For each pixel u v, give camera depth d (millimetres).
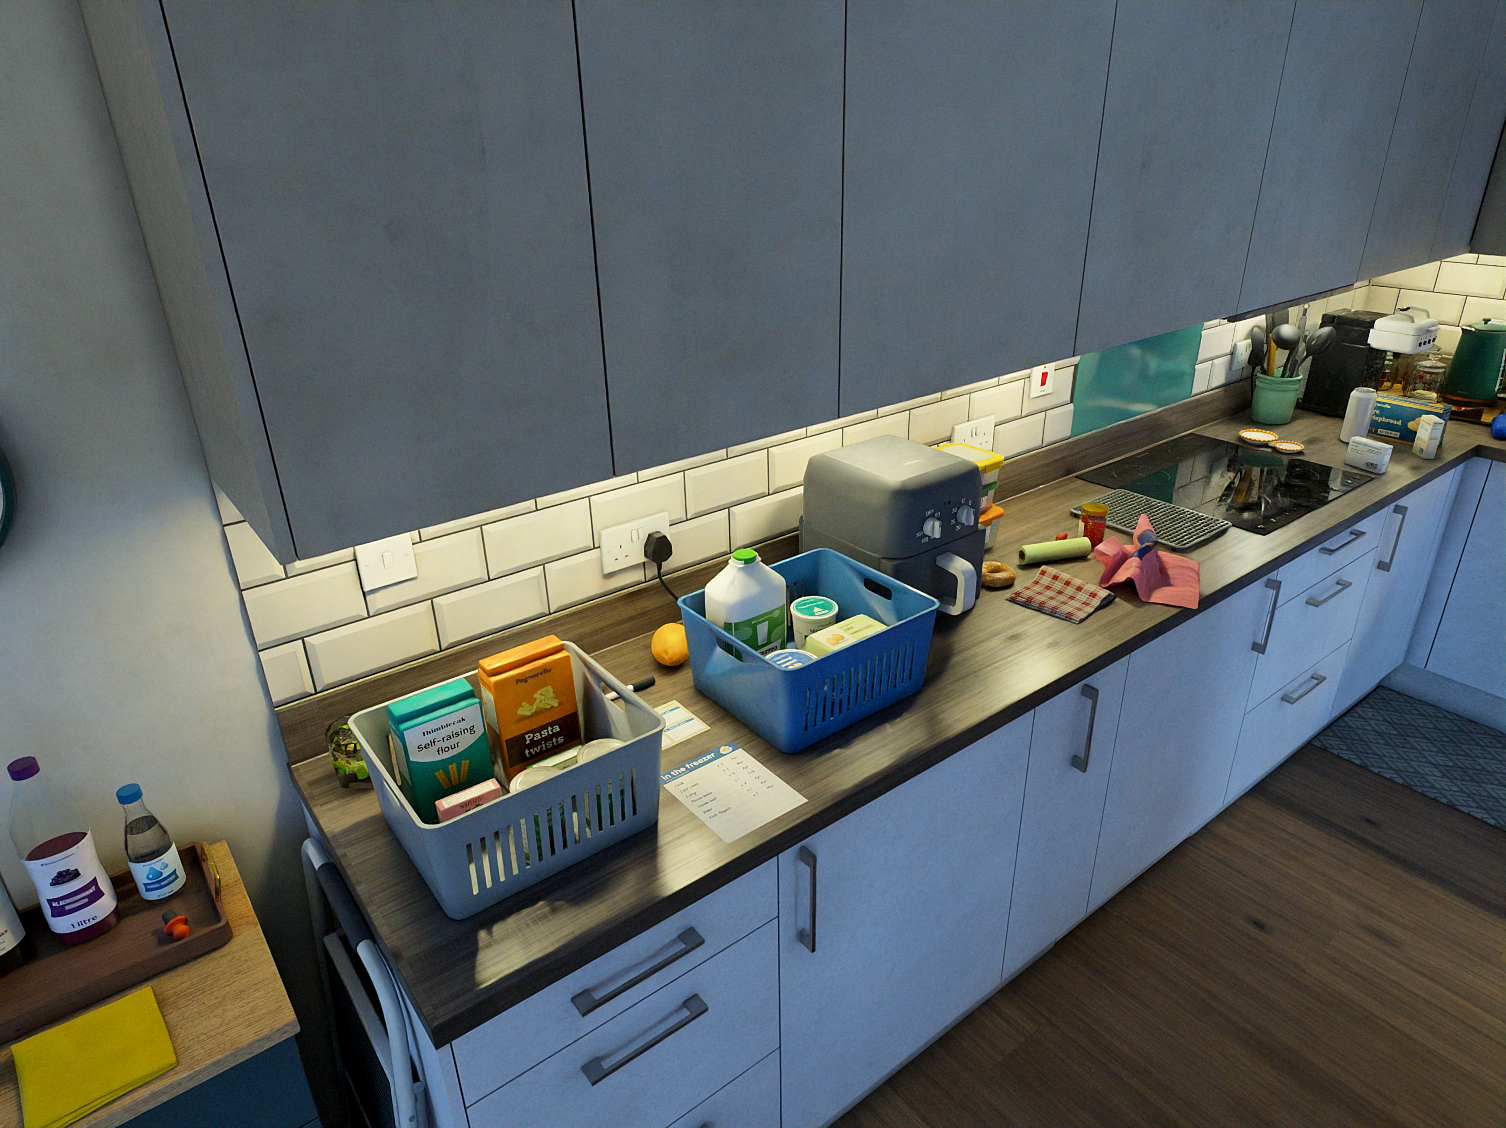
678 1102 1455
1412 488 2554
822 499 1864
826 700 1515
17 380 1160
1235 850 2585
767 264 1308
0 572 1213
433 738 1321
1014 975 2218
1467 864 2521
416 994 1120
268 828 1546
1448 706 3132
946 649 1804
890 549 1765
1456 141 2568
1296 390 2959
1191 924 2357
